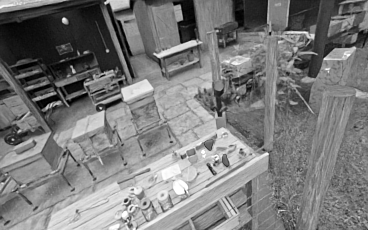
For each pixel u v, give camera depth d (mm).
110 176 2730
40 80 5811
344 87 761
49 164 2423
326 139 830
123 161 2958
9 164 2210
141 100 2618
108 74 4825
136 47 11161
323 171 921
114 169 2837
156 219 1000
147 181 1397
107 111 4877
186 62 6133
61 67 5919
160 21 6740
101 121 2625
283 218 1680
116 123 4157
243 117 2980
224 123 1860
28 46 5405
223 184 1116
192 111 3789
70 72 6078
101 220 1204
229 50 7110
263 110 3196
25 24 5205
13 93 5396
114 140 3562
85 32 5833
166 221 1026
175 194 1240
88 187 2644
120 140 3290
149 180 1401
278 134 2618
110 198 1341
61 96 5757
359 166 1934
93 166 3032
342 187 1797
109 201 1320
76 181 2817
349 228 1523
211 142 1477
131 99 2526
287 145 2409
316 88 2627
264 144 2412
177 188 1244
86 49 6024
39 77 5793
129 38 10841
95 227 1171
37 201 2658
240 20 11424
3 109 5319
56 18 5416
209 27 7862
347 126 2411
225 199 1570
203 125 3279
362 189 1746
